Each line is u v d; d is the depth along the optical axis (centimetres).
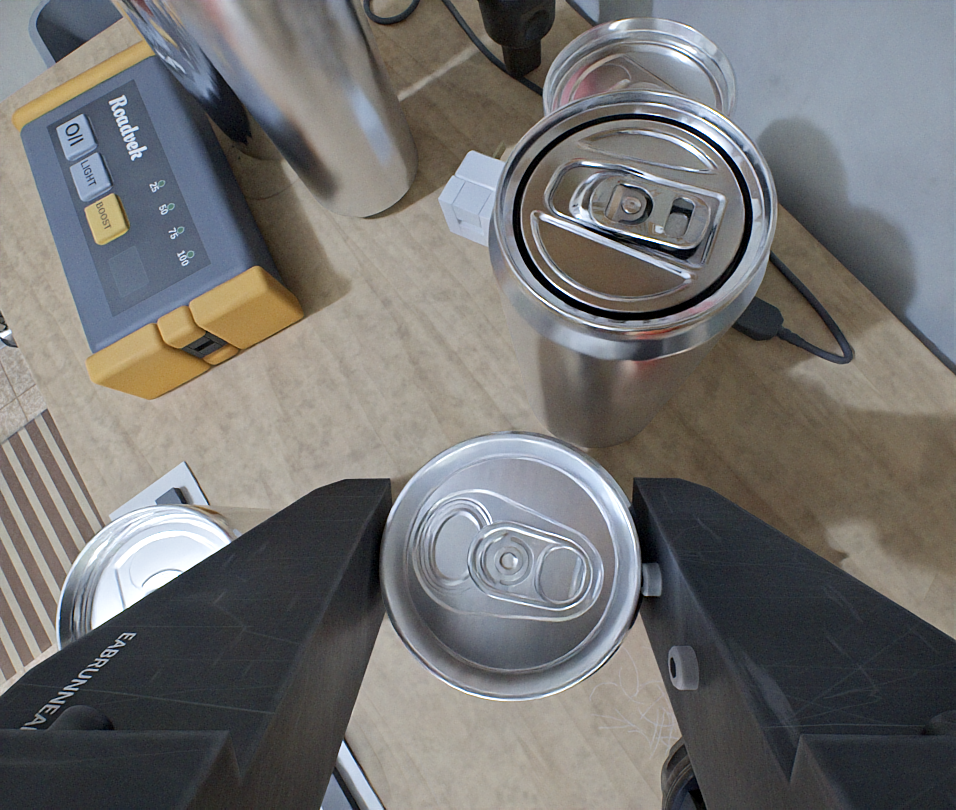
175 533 13.8
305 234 27.6
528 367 15.0
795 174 26.1
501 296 11.8
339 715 8.3
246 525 14.2
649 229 10.2
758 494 22.5
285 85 18.5
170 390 26.5
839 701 6.1
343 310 26.4
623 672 21.6
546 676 10.1
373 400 25.3
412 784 21.5
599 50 15.8
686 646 8.1
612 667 21.7
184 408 26.2
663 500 10.9
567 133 11.2
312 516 10.4
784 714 5.9
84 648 7.0
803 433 22.9
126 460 26.0
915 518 21.7
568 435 21.0
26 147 26.4
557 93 15.7
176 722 5.9
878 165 22.0
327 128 20.7
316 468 24.8
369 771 21.8
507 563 10.5
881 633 7.2
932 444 22.2
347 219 27.5
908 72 18.7
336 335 26.2
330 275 26.9
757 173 10.3
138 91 26.2
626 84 15.4
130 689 6.3
